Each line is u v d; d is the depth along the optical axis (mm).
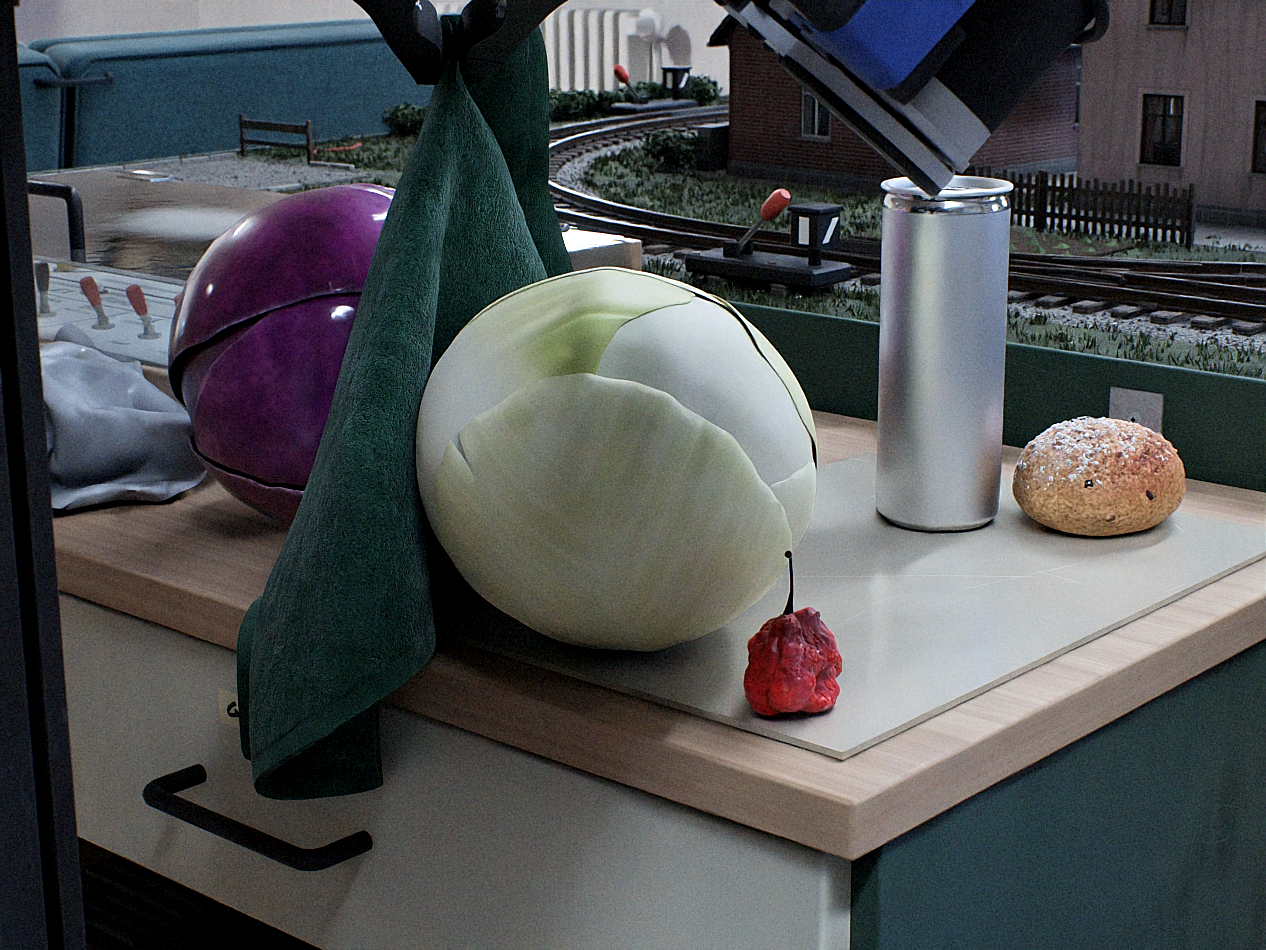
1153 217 1521
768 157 1880
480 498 798
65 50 3139
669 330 802
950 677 829
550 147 2003
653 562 794
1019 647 861
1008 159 1858
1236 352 1173
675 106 2382
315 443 957
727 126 1950
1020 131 1863
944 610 906
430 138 850
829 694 789
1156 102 1641
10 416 543
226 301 964
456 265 875
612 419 780
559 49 6148
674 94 2406
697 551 797
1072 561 971
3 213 527
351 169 1975
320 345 947
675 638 834
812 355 1272
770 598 923
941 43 557
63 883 574
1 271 531
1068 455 997
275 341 949
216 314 965
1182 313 1245
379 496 830
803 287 1330
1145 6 1623
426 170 846
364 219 976
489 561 808
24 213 535
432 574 919
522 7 829
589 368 785
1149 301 1260
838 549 991
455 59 852
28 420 543
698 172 1927
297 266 957
